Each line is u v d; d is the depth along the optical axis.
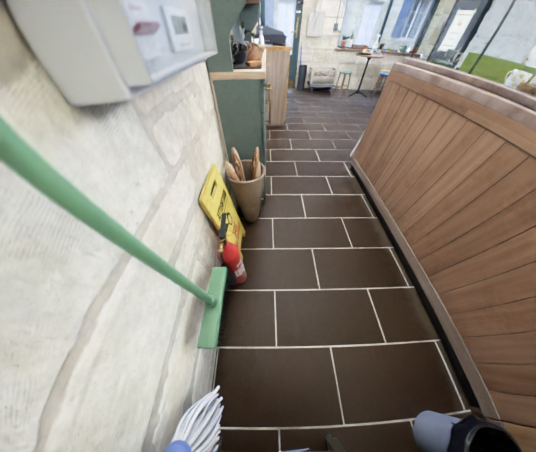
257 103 0.812
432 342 0.813
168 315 0.429
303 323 0.880
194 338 0.581
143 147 0.343
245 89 0.763
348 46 3.424
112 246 0.270
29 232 0.163
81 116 0.214
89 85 0.181
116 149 0.276
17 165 0.103
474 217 0.659
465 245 0.695
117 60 0.169
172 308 0.450
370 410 0.665
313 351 0.803
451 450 0.439
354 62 3.642
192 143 0.584
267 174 1.720
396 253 1.142
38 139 0.167
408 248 1.010
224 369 0.758
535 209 0.474
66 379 0.191
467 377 0.656
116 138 0.275
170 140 0.445
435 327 0.851
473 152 0.653
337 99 3.466
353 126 2.533
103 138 0.250
